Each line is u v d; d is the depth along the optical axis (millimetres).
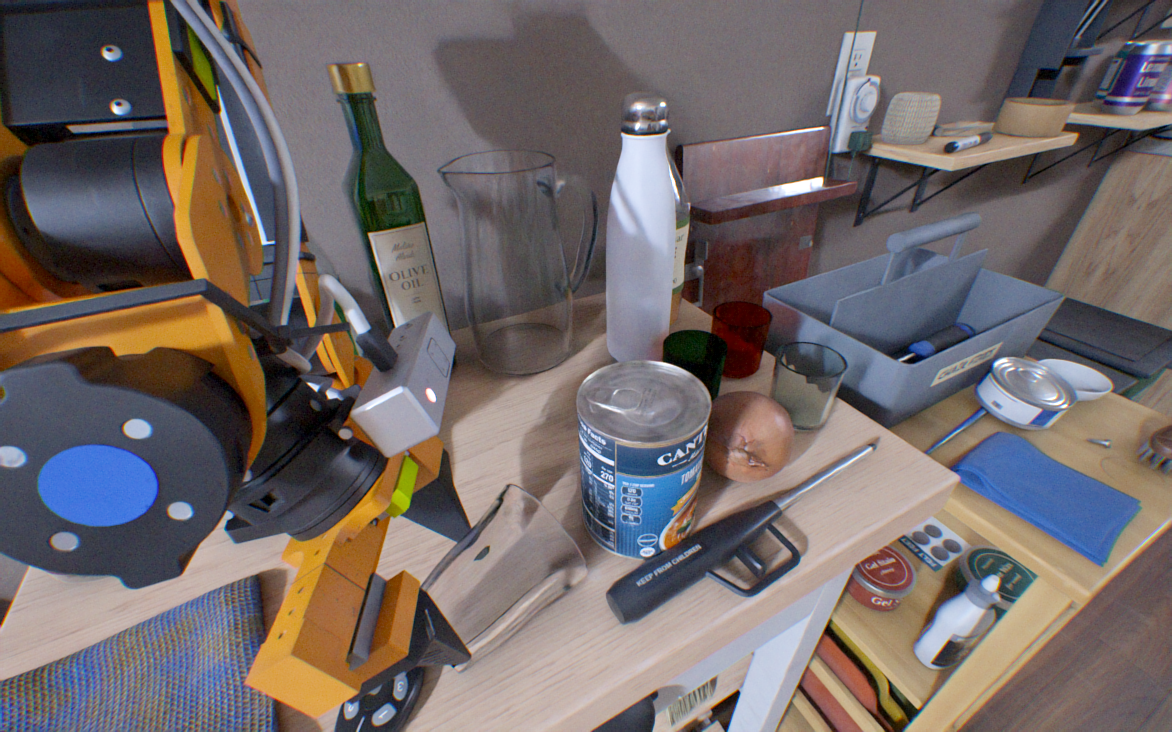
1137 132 1353
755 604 326
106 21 188
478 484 412
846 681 747
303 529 226
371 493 233
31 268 168
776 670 572
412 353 213
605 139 663
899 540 798
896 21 793
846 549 358
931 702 592
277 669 172
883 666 646
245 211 215
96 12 188
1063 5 907
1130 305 1465
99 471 138
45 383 128
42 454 133
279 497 212
